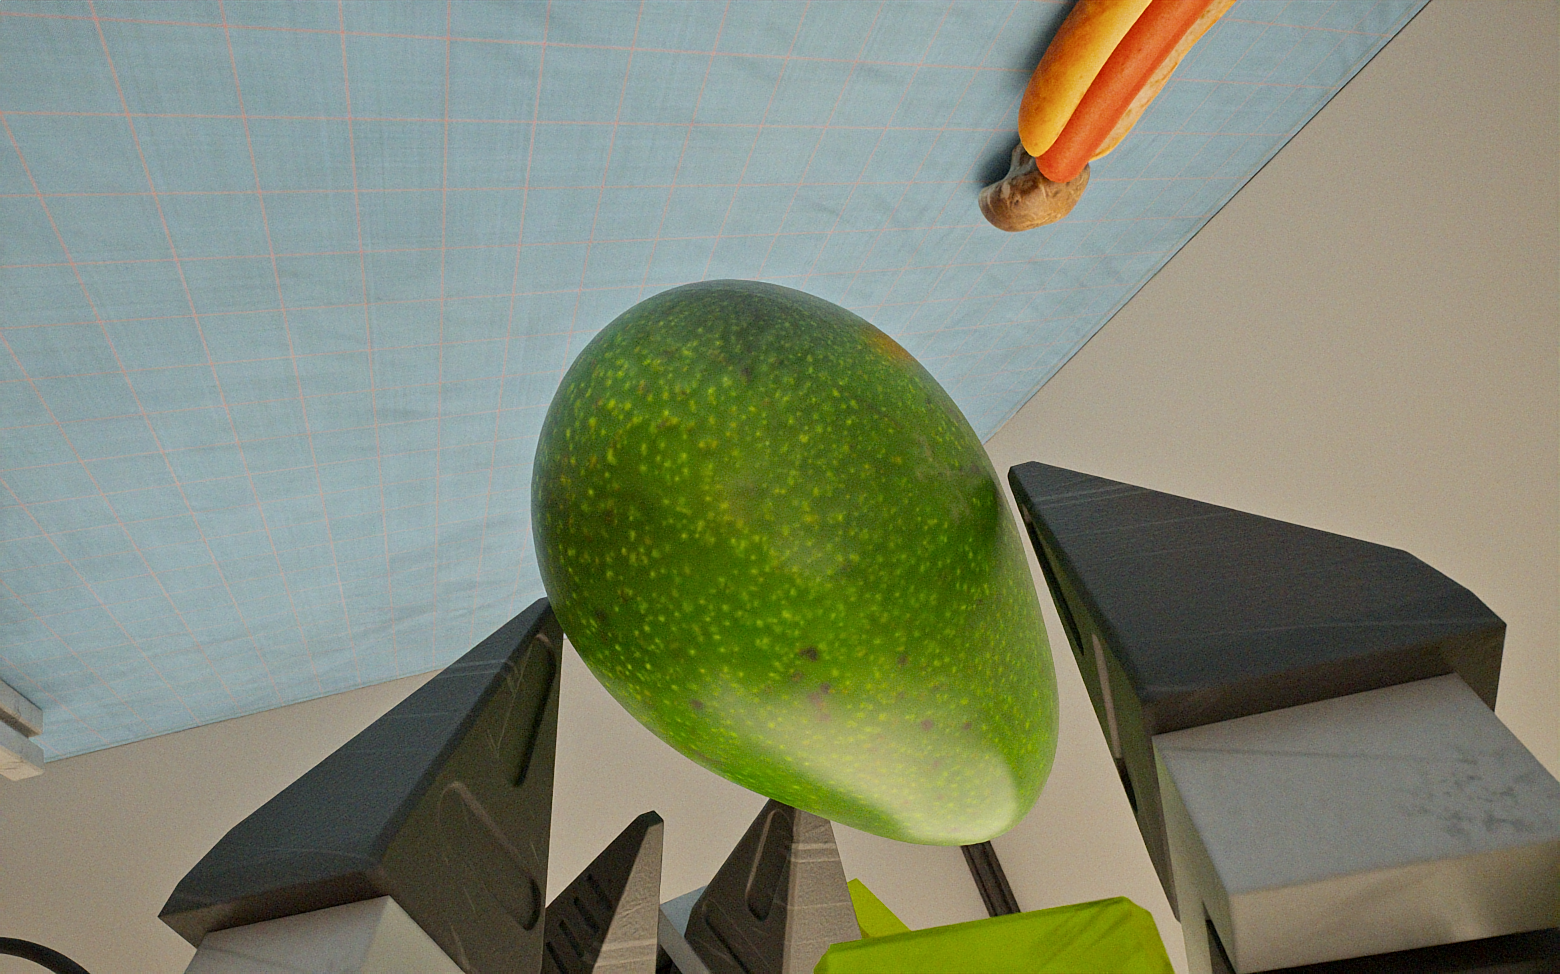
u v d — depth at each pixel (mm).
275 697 645
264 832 97
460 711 110
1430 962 63
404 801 93
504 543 547
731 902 185
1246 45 368
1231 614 74
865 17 288
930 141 353
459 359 372
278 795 105
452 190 292
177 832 607
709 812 724
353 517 456
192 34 221
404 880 88
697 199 336
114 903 578
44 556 393
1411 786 61
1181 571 84
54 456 338
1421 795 60
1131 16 288
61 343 292
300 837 93
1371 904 59
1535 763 59
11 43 208
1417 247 403
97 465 352
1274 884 59
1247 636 71
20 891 566
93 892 577
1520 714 397
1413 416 416
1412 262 406
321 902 87
